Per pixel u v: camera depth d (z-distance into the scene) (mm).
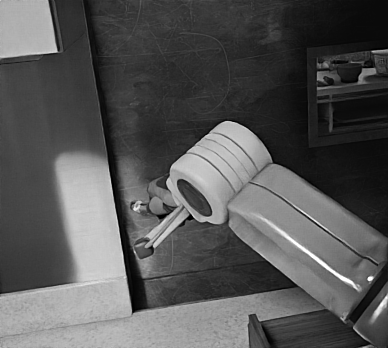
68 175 841
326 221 336
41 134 814
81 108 809
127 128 946
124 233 1012
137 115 940
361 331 307
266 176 364
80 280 905
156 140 960
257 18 914
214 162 362
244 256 1066
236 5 902
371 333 303
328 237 329
